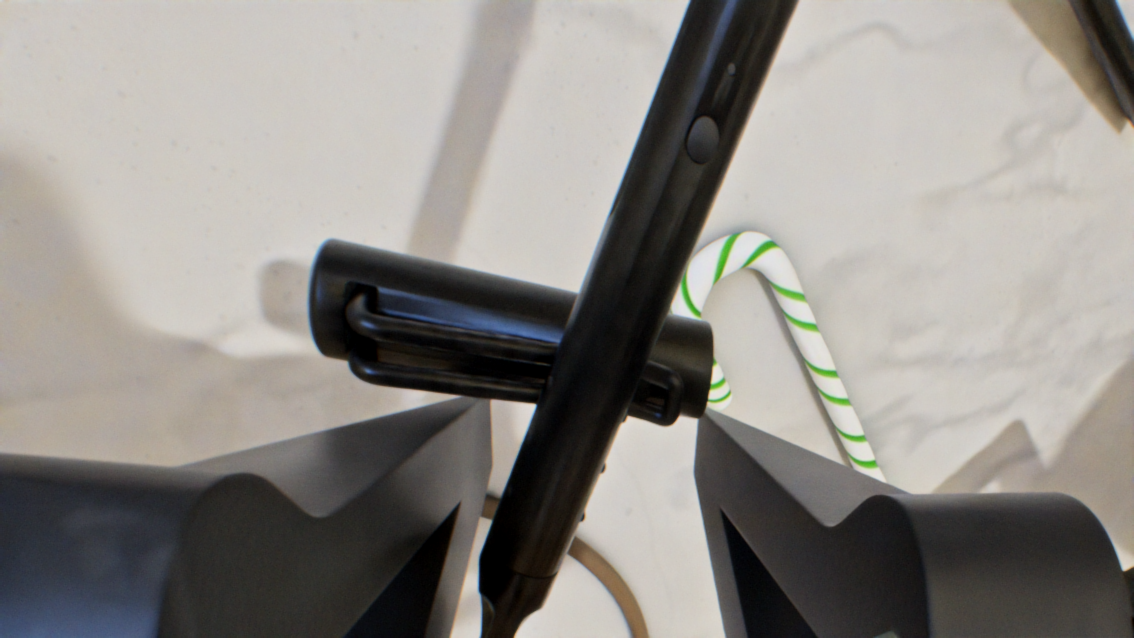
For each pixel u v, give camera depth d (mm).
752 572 103
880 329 249
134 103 148
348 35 155
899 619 59
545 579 99
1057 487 336
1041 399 300
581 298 86
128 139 150
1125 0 220
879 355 255
